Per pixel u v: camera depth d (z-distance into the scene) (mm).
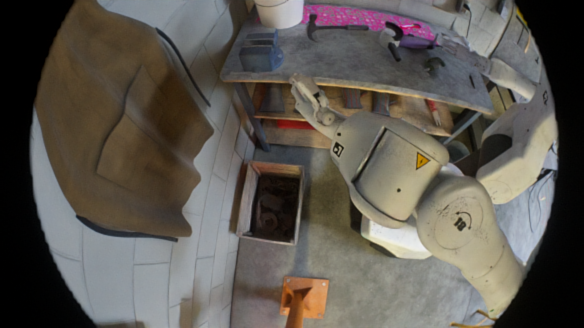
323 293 1156
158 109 490
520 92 372
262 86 1188
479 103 664
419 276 1133
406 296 1084
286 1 710
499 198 370
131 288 357
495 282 118
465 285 1012
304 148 1583
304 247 1301
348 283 1179
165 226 495
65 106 188
